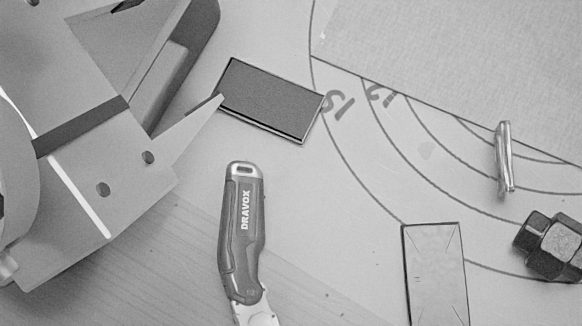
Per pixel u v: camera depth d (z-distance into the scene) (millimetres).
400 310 590
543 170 599
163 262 622
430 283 583
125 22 670
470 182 605
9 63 299
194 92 651
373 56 633
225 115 643
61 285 629
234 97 637
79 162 302
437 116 620
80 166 302
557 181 596
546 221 559
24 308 628
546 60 614
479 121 610
